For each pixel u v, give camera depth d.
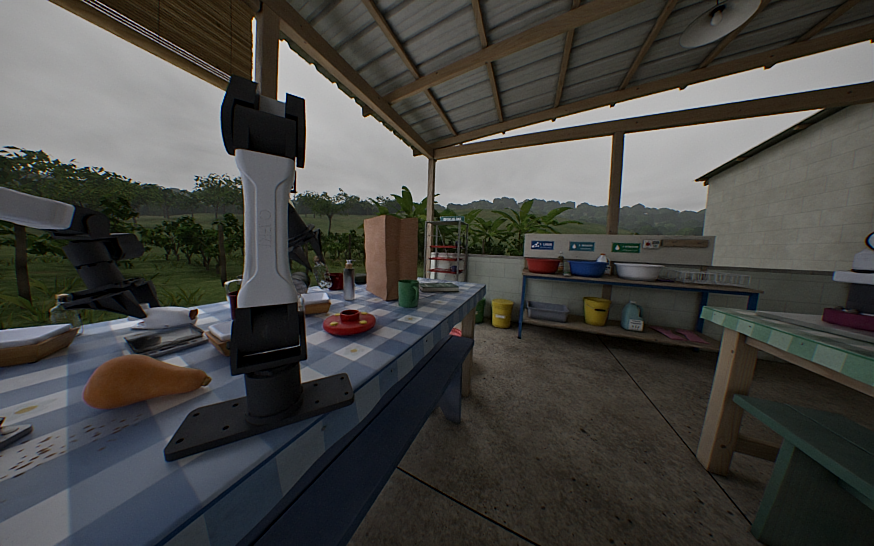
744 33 1.517
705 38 1.143
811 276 1.559
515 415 1.151
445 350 1.064
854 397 1.207
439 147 3.060
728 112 1.717
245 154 0.230
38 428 0.200
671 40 1.574
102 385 0.218
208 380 0.290
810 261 2.088
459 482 0.792
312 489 0.407
